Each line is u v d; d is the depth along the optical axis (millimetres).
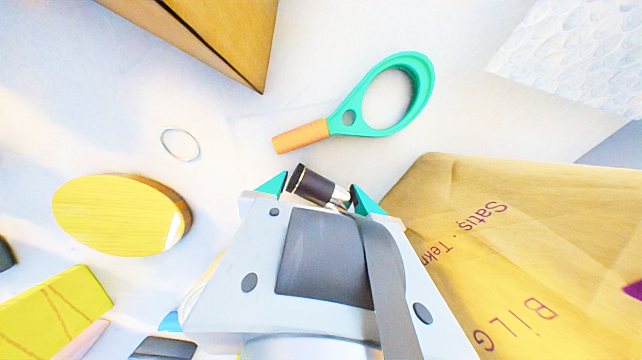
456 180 126
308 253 60
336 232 66
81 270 212
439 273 108
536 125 163
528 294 81
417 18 135
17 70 150
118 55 144
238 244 72
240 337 60
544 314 76
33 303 187
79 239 187
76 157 172
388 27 136
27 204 188
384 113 156
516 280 84
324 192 149
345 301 62
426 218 130
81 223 181
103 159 172
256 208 90
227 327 54
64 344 205
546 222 86
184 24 64
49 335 196
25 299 183
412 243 130
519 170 101
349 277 60
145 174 177
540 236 85
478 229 102
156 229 185
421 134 163
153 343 256
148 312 246
